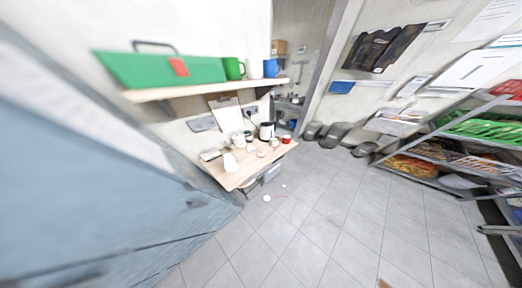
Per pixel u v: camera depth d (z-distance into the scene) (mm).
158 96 303
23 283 189
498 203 975
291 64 1663
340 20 902
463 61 800
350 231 951
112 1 280
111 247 269
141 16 319
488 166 895
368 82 1253
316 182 1367
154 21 338
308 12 1199
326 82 1479
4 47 147
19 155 113
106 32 299
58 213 163
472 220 1009
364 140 1719
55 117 123
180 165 404
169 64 282
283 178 1423
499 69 743
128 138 227
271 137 895
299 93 1891
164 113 498
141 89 277
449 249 850
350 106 1535
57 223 169
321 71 1216
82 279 264
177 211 360
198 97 550
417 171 1261
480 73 790
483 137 819
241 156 825
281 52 1519
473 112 766
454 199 1171
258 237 924
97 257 260
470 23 753
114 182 186
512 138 766
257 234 941
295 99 1712
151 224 315
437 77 925
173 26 367
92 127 158
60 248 194
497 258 807
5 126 100
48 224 163
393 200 1170
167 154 385
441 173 1336
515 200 943
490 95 792
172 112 452
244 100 753
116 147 173
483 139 825
